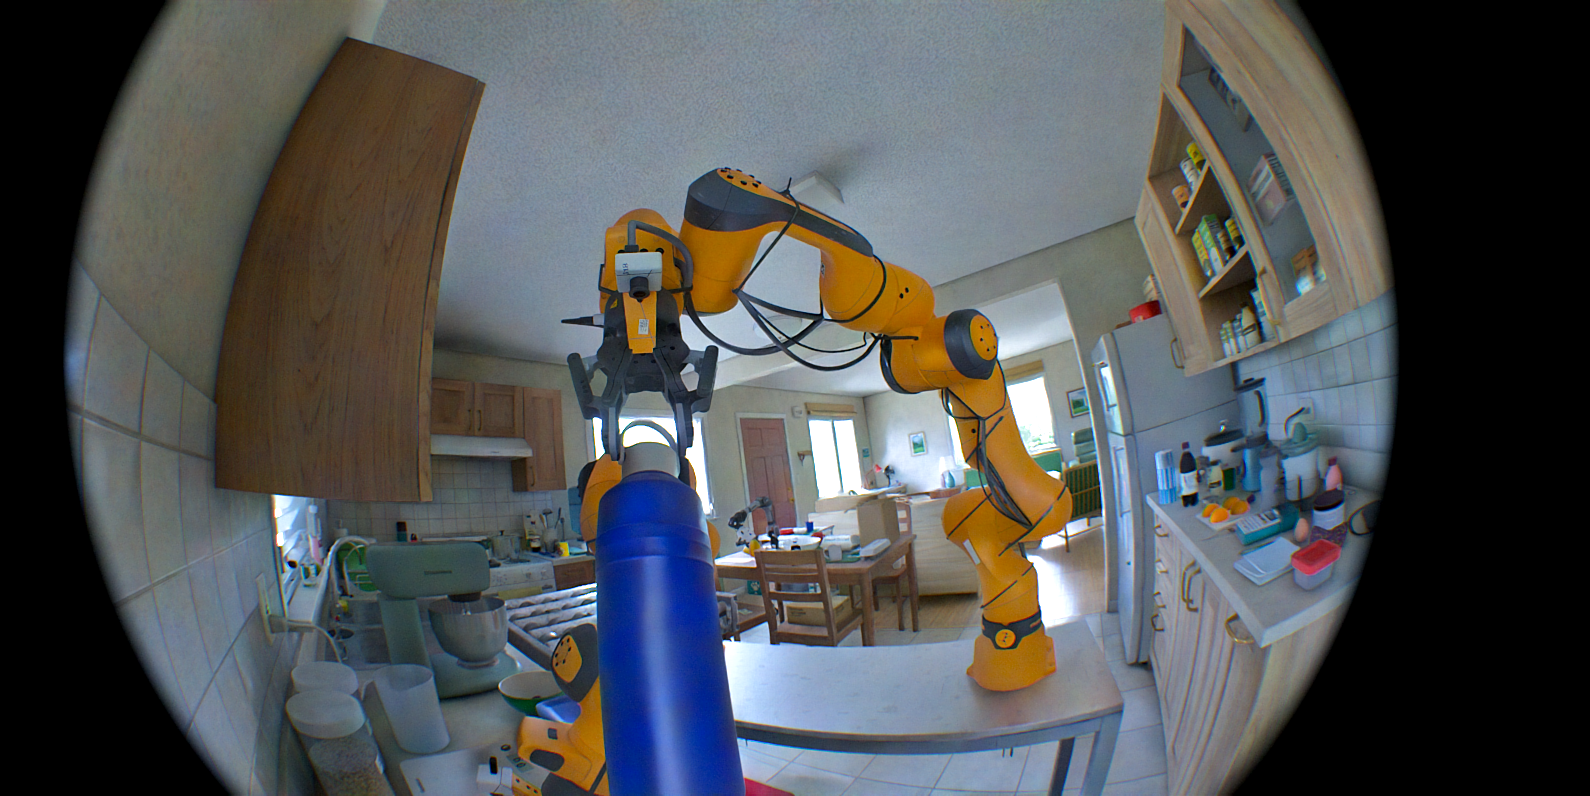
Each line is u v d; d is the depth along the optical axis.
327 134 0.421
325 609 0.942
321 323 0.403
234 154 0.209
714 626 0.223
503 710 0.610
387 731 0.412
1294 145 0.216
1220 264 0.735
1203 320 0.913
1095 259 2.141
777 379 5.387
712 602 0.235
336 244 0.432
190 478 0.174
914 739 0.485
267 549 0.434
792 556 2.095
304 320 0.384
